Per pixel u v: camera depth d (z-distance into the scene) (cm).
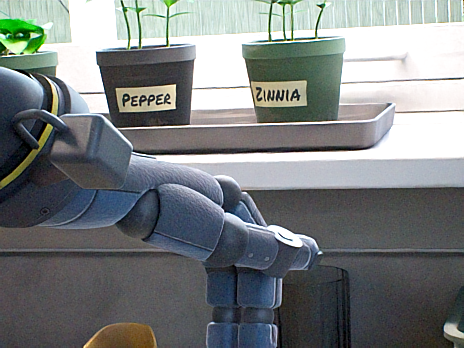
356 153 79.1
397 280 94.8
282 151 82.2
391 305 95.3
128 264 101.1
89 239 104.1
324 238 98.0
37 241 105.5
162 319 101.2
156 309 101.2
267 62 83.5
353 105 91.8
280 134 81.4
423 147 80.0
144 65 86.1
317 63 83.2
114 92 87.7
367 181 78.1
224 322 53.1
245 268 52.5
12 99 40.7
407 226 95.9
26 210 43.2
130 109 87.3
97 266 102.0
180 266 99.8
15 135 41.4
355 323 96.4
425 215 95.3
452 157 76.3
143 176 46.3
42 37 91.0
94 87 111.2
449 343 94.5
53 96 43.5
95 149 36.3
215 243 47.3
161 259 100.2
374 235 96.8
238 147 82.5
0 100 40.3
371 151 79.6
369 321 96.1
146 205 46.2
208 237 47.2
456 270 93.3
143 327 83.6
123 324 84.1
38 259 103.5
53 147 36.8
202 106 107.8
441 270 93.6
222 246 47.5
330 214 97.5
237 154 82.3
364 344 96.5
